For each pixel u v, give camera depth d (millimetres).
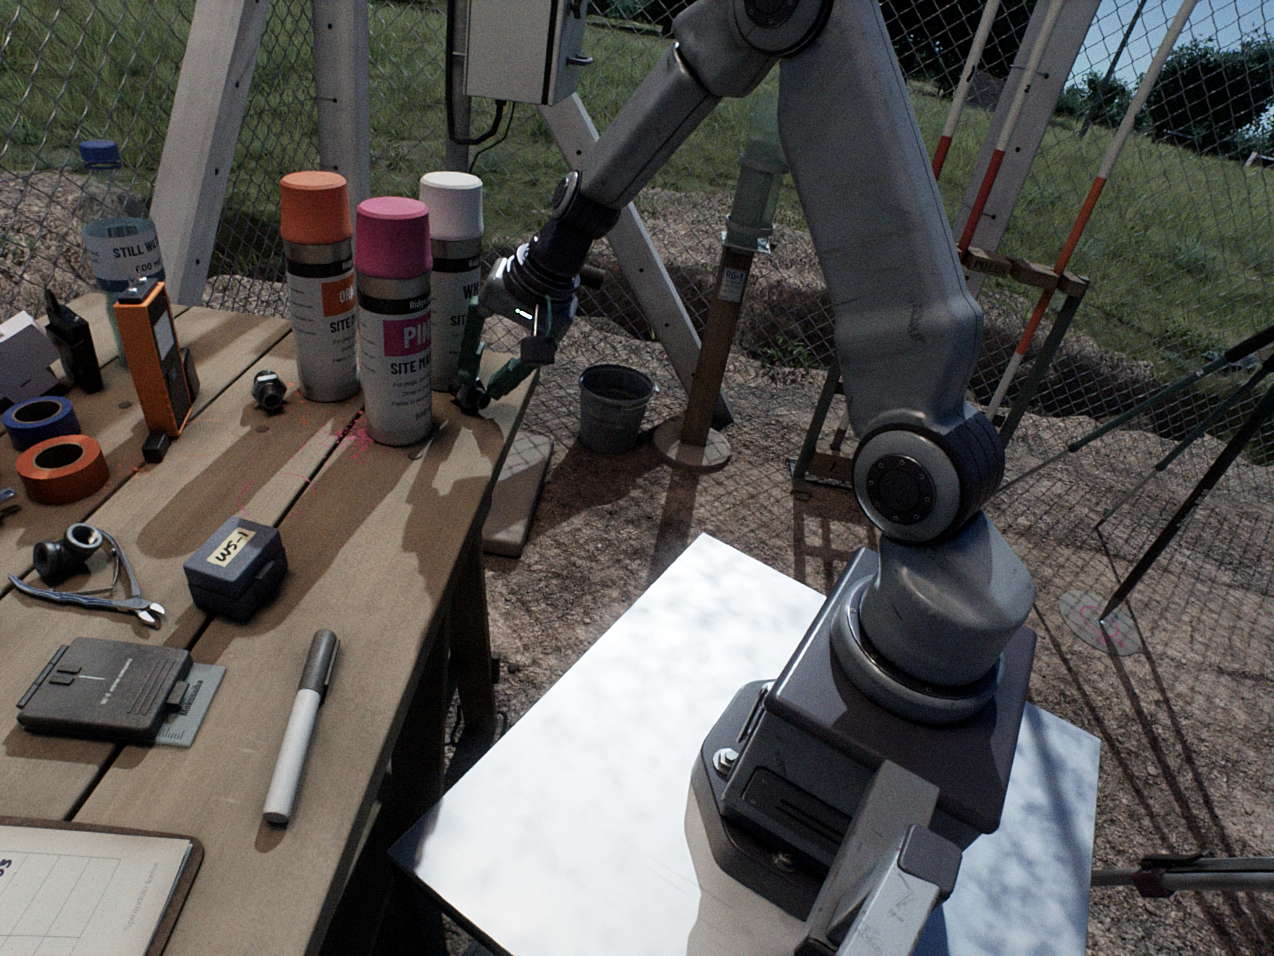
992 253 1694
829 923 317
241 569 449
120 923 298
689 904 515
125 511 528
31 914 295
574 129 1816
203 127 1242
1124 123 1443
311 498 580
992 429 408
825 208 389
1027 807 623
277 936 312
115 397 652
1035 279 1651
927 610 400
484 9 1059
